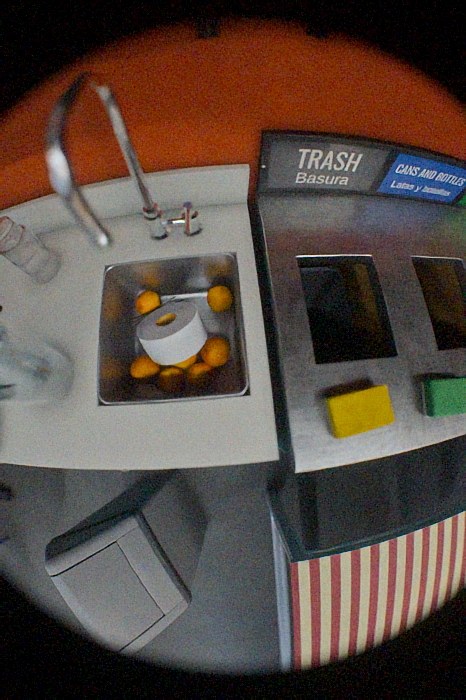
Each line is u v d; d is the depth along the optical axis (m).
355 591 0.523
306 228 0.515
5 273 0.517
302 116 0.372
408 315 0.470
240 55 0.262
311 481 1.254
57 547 0.511
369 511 1.209
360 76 0.284
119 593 0.476
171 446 0.433
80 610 0.391
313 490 1.242
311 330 1.008
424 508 1.202
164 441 0.435
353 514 1.206
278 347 0.471
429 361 0.448
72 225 0.549
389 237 0.517
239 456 0.432
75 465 0.418
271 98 0.338
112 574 0.498
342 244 0.507
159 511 0.790
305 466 0.401
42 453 0.420
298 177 0.495
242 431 0.442
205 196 0.531
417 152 0.407
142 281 0.599
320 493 1.238
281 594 0.913
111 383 0.507
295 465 0.402
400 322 0.466
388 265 0.498
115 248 0.531
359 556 0.552
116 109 0.255
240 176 0.485
